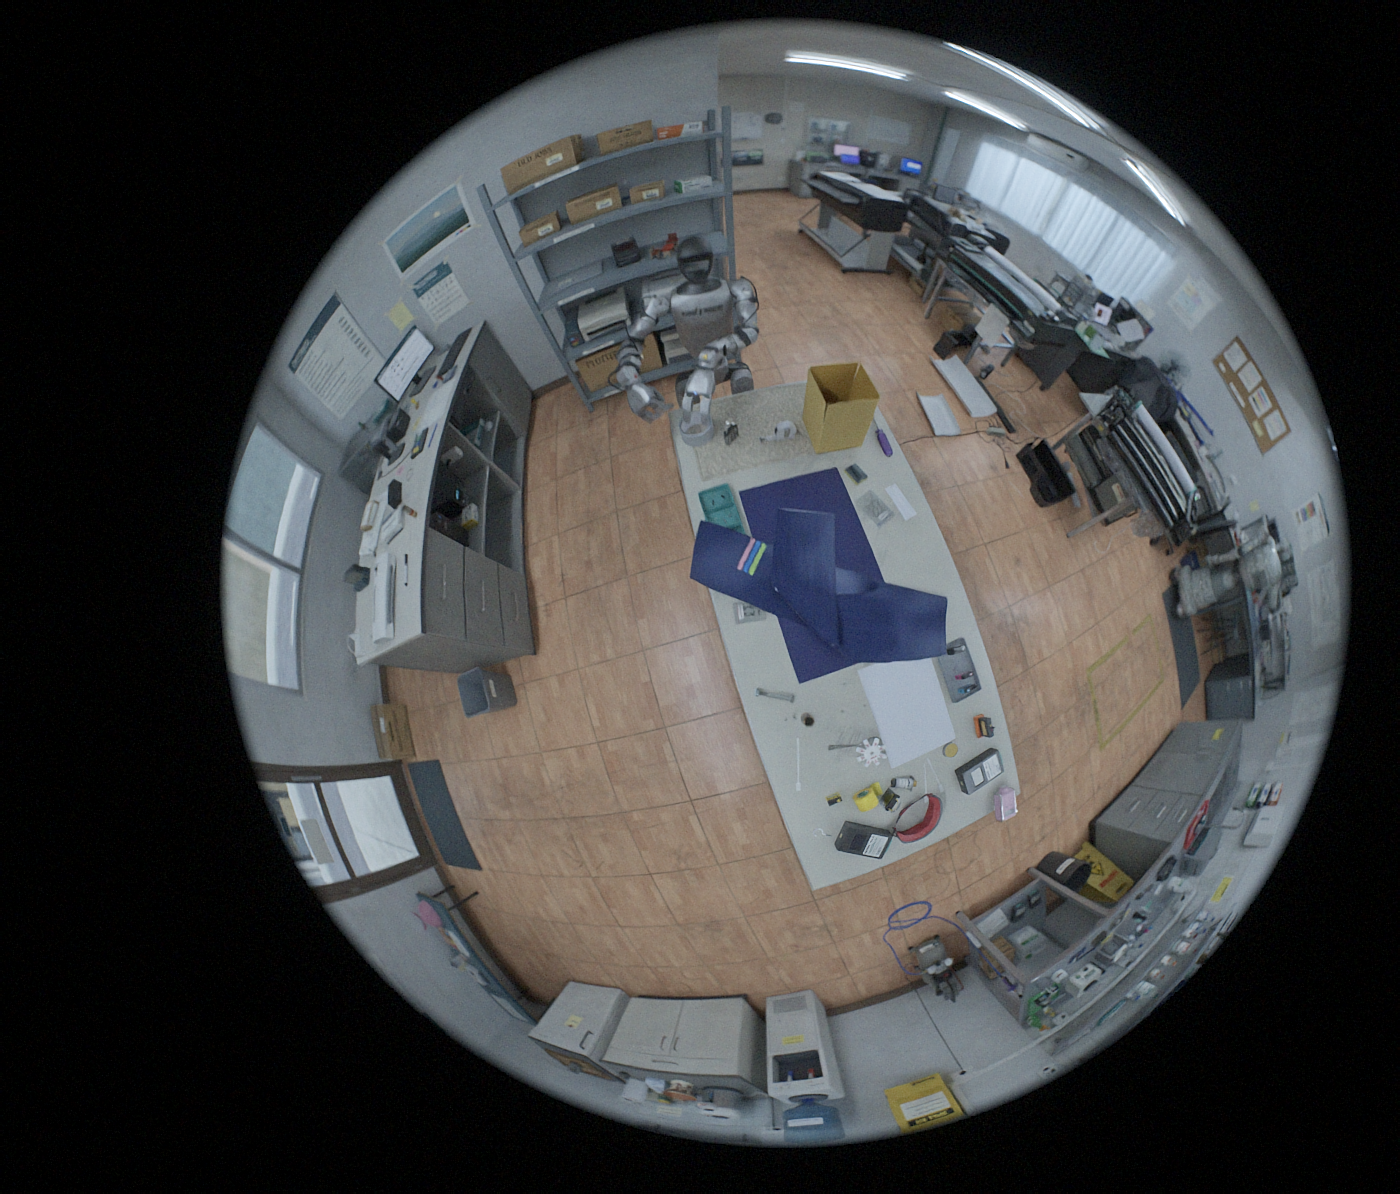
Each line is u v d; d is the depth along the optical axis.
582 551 1.792
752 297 0.907
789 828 0.813
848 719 0.895
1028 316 1.478
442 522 1.119
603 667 1.650
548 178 0.467
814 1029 0.768
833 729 0.887
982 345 2.077
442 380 1.048
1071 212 1.433
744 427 1.094
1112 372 2.015
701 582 0.978
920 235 2.603
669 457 1.955
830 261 2.664
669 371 1.989
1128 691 1.721
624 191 0.895
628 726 1.585
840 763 0.865
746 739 1.606
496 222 0.529
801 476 1.059
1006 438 2.144
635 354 0.867
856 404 0.866
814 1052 0.565
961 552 1.895
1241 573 1.054
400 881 0.608
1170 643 1.831
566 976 1.002
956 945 1.259
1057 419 2.272
